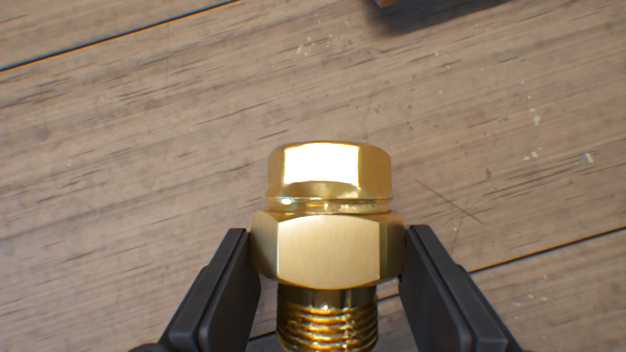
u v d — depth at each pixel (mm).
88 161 115
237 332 72
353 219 63
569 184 108
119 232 112
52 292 110
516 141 110
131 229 112
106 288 110
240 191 111
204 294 61
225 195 111
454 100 112
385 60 114
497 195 108
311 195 66
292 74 115
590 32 113
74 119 116
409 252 80
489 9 115
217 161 113
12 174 115
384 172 79
